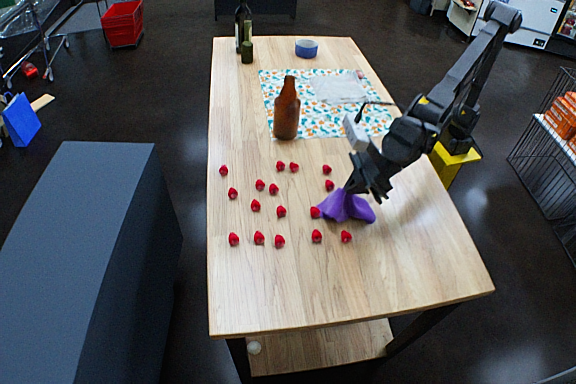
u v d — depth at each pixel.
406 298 0.625
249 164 0.834
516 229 1.772
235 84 1.073
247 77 1.106
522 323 1.384
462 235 0.733
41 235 0.744
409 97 2.592
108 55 2.816
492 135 2.370
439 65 3.076
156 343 1.052
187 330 1.311
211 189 0.774
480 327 1.376
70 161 0.919
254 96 1.032
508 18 0.643
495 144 2.297
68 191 0.844
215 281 0.626
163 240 1.130
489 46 0.669
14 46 2.611
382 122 0.989
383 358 1.128
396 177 0.840
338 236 0.712
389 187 0.655
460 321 1.397
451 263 0.682
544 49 3.940
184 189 1.805
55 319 0.612
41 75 2.588
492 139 2.335
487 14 0.682
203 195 1.787
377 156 0.635
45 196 0.825
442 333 1.359
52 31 3.290
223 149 0.864
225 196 0.763
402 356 1.290
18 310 0.609
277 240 0.673
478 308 1.440
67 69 2.649
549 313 1.415
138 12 2.782
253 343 1.072
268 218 0.731
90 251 0.732
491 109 2.631
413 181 0.836
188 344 1.273
